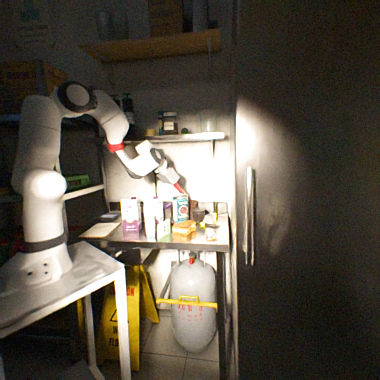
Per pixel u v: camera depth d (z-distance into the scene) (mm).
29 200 686
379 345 759
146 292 1530
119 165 1651
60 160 1724
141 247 1099
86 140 1369
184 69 1467
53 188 680
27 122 701
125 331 850
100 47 1336
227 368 1305
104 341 1368
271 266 778
